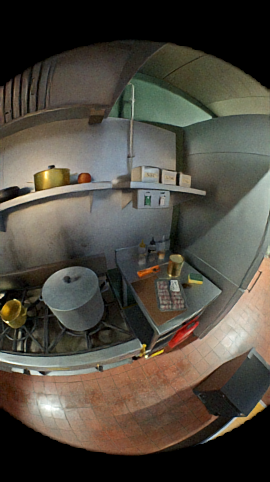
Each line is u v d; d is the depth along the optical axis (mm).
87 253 793
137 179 519
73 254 751
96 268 824
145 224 882
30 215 523
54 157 443
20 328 378
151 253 884
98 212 705
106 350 382
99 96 252
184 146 676
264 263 2088
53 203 564
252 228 427
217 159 493
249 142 246
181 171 795
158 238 992
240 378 204
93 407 310
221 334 931
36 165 415
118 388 542
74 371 540
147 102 418
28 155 358
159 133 585
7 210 429
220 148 435
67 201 596
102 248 825
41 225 581
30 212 516
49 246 655
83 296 414
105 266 848
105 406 343
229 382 224
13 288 581
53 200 556
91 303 428
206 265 791
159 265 837
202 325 841
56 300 375
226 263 626
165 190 496
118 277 1004
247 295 1351
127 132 523
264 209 333
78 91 180
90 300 419
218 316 694
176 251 1100
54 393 325
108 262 895
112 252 872
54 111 226
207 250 766
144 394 485
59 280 467
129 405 374
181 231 990
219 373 433
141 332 944
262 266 1984
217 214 633
